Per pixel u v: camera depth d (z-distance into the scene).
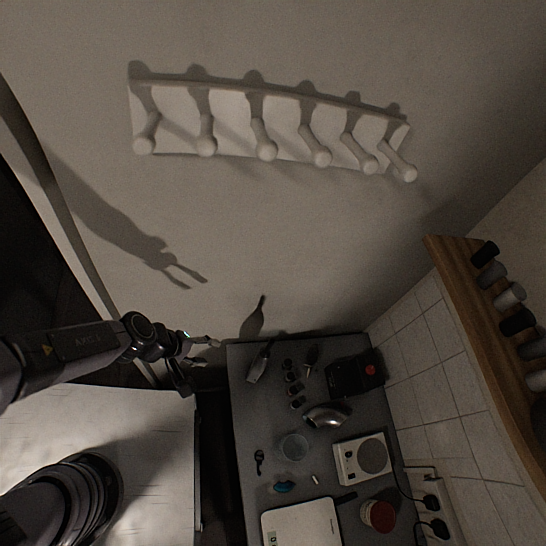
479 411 0.562
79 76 0.238
